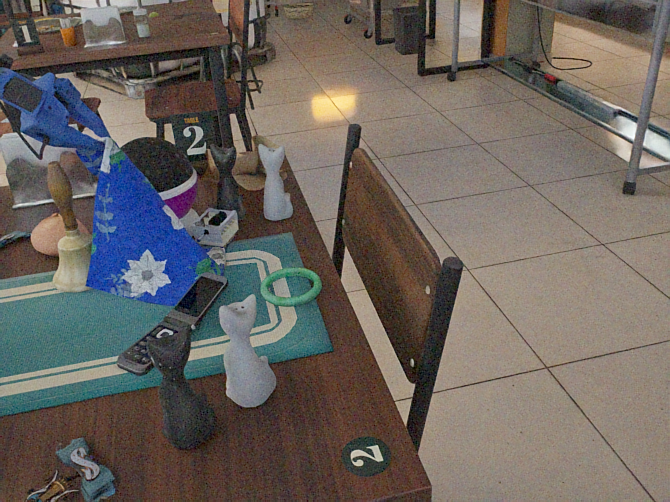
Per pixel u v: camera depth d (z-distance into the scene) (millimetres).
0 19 4405
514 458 1460
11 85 621
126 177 741
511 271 2124
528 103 3572
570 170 2777
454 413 1591
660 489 1365
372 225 891
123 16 2501
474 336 1845
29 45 2015
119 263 772
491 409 1595
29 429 601
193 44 2069
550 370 1703
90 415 612
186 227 899
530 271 2117
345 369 645
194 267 766
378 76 4226
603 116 3028
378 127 3390
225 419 596
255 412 601
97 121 724
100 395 632
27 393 641
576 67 4119
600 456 1450
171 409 550
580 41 4686
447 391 1659
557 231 2332
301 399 612
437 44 4879
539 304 1958
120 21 2064
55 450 576
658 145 2690
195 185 887
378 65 4463
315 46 5073
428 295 690
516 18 3962
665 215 2384
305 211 954
